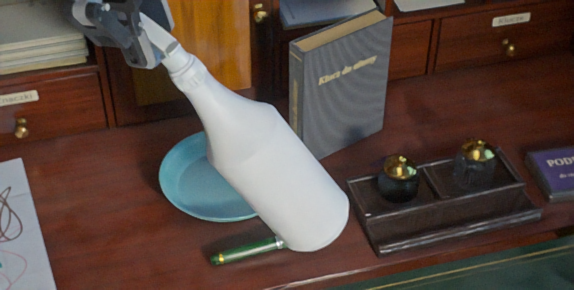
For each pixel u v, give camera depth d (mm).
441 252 900
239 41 1007
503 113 1066
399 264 889
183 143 993
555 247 904
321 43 904
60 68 977
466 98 1088
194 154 999
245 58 1025
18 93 978
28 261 892
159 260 892
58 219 936
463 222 914
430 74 1123
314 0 1064
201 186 966
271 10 1002
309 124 957
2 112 989
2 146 1024
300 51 890
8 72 969
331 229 774
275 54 1036
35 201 956
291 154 733
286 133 732
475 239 913
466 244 907
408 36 1071
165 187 945
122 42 627
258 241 893
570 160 980
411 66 1105
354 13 1043
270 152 717
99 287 866
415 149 1018
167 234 919
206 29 984
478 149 924
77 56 986
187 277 876
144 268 885
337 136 999
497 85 1107
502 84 1109
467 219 918
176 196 950
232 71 1032
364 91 981
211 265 887
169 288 865
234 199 951
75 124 1027
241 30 997
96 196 961
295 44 898
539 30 1122
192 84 690
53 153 1014
